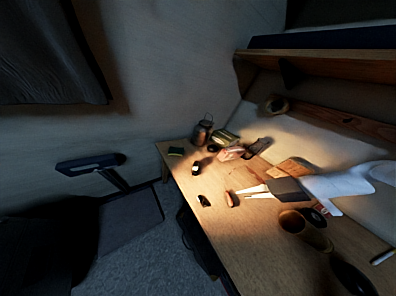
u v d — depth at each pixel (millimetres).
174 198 1074
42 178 481
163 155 552
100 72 265
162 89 422
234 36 394
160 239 802
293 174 518
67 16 177
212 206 388
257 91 637
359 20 335
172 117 562
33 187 496
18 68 193
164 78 394
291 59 319
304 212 412
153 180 1123
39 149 383
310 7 401
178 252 765
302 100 492
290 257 313
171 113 538
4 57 179
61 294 478
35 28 175
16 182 438
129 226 787
